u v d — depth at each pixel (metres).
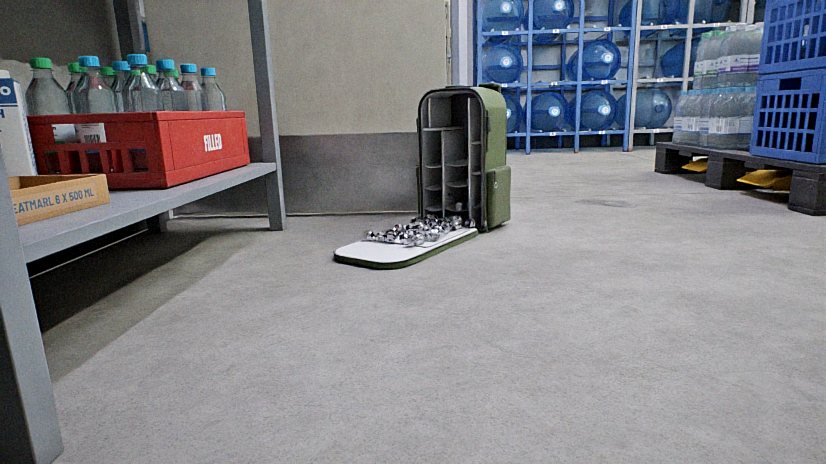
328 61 1.437
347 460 0.454
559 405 0.527
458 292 0.862
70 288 0.946
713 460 0.440
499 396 0.547
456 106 1.362
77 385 0.598
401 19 1.404
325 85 1.452
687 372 0.584
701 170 1.928
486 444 0.470
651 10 3.533
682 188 1.834
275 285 0.927
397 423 0.506
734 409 0.511
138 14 1.410
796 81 1.553
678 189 1.816
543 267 0.982
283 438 0.488
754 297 0.800
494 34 3.176
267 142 1.309
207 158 1.029
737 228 1.235
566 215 1.443
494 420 0.506
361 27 1.413
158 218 1.367
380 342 0.685
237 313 0.801
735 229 1.226
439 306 0.804
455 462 0.447
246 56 1.443
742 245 1.089
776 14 1.506
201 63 1.452
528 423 0.499
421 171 1.340
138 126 0.855
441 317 0.761
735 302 0.782
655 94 3.629
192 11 1.421
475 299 0.828
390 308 0.802
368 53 1.428
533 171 2.453
